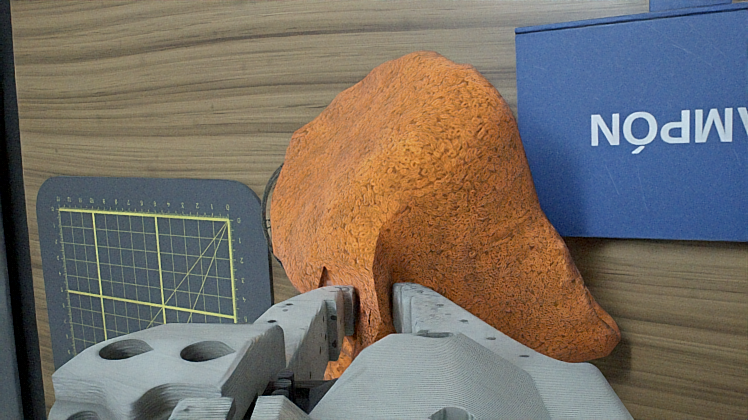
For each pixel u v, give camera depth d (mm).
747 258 207
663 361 225
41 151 368
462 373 66
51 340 387
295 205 176
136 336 76
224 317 316
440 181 143
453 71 153
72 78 347
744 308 210
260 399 53
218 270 313
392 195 139
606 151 208
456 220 149
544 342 188
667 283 220
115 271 349
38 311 393
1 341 454
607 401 72
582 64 207
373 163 145
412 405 59
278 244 176
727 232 195
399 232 141
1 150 452
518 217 162
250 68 289
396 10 252
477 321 114
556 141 215
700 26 190
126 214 338
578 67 208
